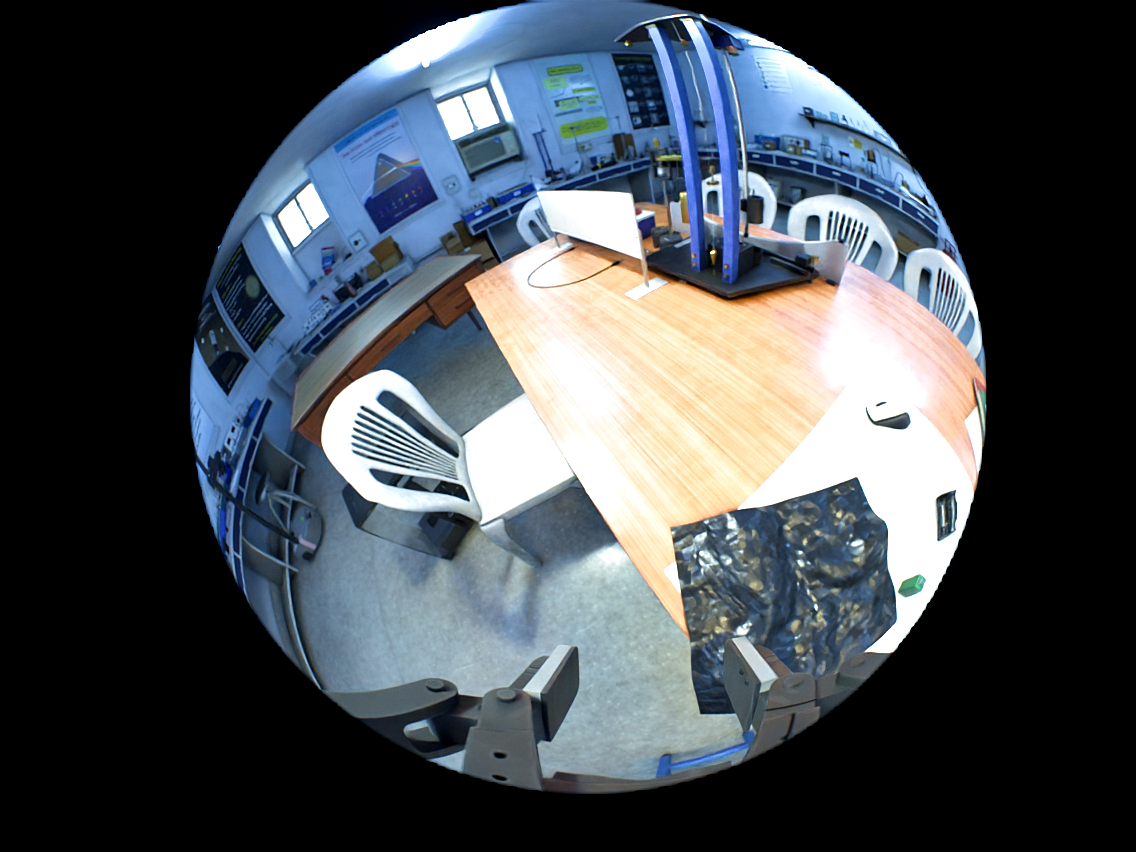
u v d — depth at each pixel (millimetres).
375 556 1163
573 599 888
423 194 2258
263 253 1439
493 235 2946
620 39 265
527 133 2344
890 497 226
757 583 222
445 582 1020
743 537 257
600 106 2414
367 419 1990
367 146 1574
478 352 2083
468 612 917
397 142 1738
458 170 2286
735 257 488
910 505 202
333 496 1534
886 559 180
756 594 217
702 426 385
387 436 925
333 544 1262
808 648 162
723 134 313
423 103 1571
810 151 1705
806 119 1536
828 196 663
